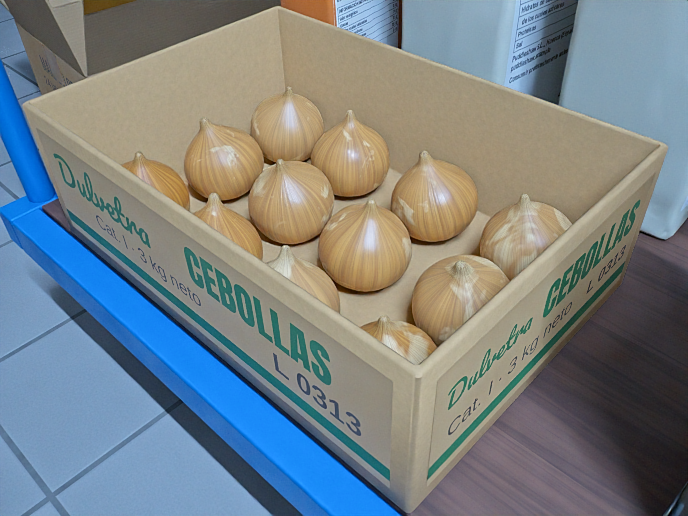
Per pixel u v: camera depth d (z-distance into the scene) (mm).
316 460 415
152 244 459
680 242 565
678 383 453
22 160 603
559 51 635
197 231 393
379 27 696
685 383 453
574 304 444
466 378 347
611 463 408
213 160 578
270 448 423
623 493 393
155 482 626
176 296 478
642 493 393
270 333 392
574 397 446
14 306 811
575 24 518
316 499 397
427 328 450
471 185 540
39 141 526
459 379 340
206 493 616
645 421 430
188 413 684
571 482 399
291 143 630
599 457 411
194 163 584
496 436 425
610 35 500
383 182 634
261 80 676
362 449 382
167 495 615
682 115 495
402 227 503
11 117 578
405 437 338
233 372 474
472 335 326
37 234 597
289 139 627
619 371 462
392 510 389
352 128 585
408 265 513
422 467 362
